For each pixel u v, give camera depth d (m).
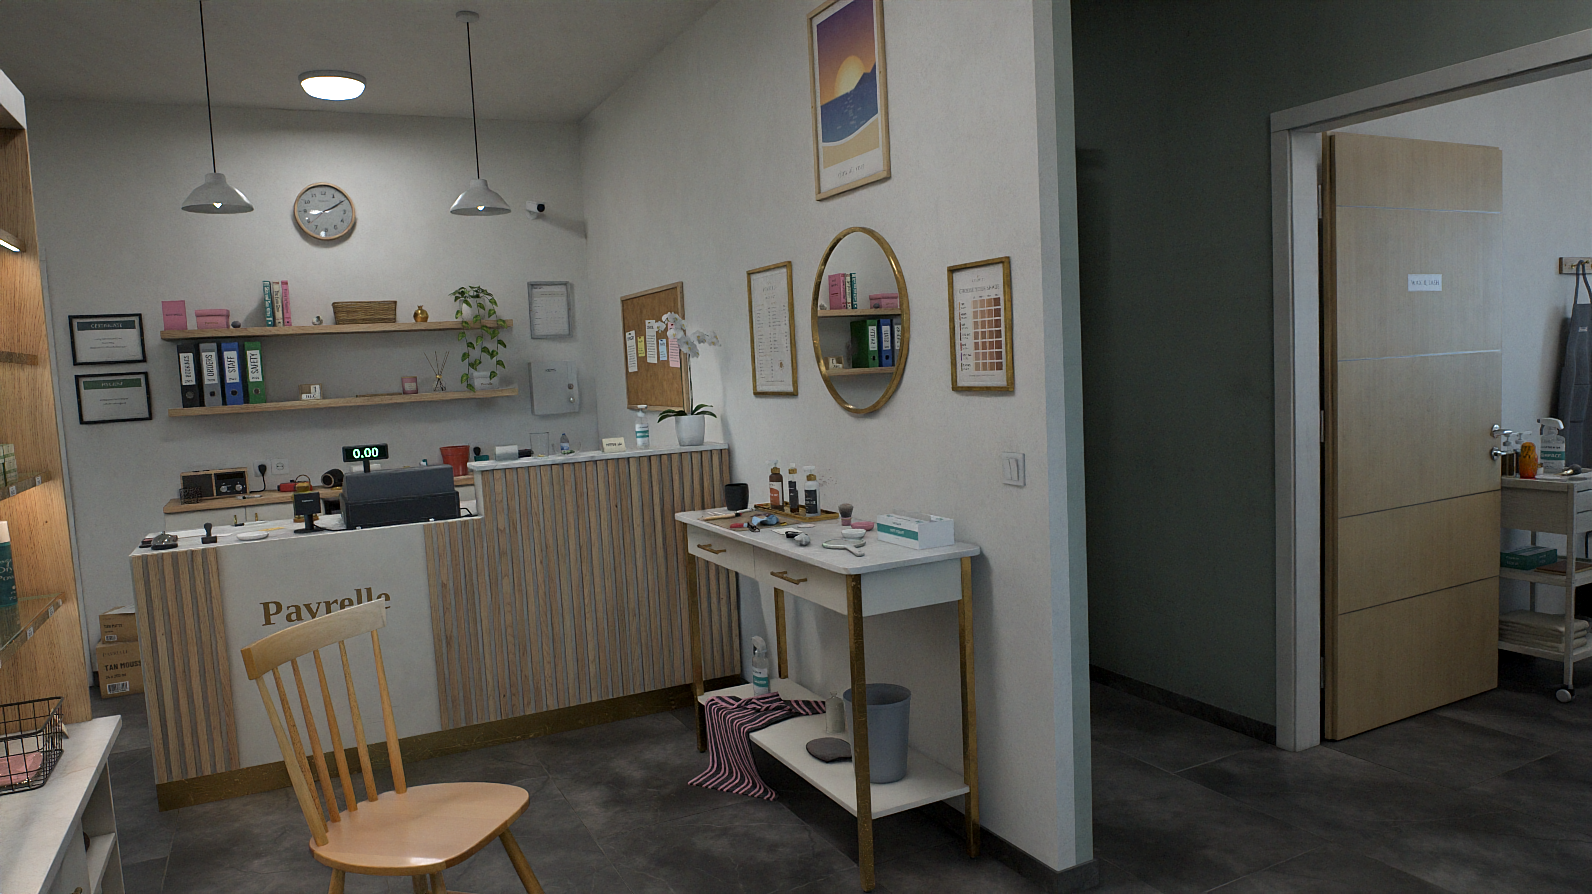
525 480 4.038
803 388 3.772
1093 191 4.208
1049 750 2.697
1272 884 2.706
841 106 3.343
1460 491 3.864
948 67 2.828
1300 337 3.445
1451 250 3.755
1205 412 3.797
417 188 5.689
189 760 3.554
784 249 3.811
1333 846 2.887
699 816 3.317
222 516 5.011
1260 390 3.574
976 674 2.961
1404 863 2.768
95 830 2.483
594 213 5.915
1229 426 3.706
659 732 4.103
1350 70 3.169
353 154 5.533
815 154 3.504
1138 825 3.089
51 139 4.924
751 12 3.885
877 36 3.099
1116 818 3.144
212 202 3.666
